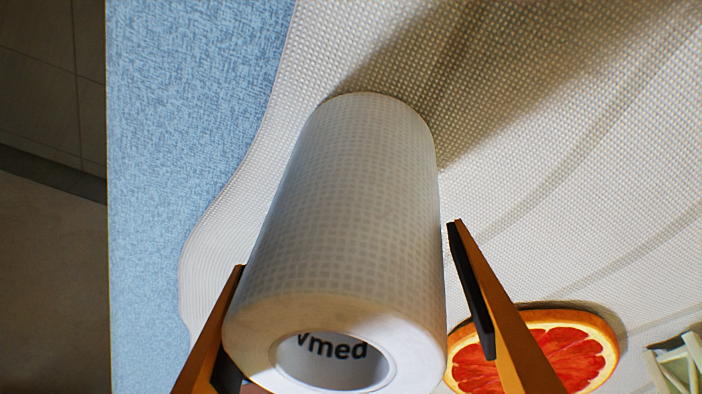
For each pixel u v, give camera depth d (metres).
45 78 1.132
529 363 0.061
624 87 0.117
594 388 0.213
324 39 0.115
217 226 0.169
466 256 0.088
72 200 1.264
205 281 0.195
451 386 0.224
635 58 0.111
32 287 1.052
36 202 1.214
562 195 0.144
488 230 0.158
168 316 0.222
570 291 0.177
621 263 0.163
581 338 0.185
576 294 0.177
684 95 0.117
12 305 1.007
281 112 0.130
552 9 0.104
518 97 0.121
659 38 0.107
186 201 0.165
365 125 0.106
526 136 0.129
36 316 1.011
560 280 0.173
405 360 0.077
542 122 0.125
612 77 0.115
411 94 0.125
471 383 0.222
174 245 0.183
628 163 0.133
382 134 0.104
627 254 0.159
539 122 0.126
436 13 0.108
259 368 0.084
